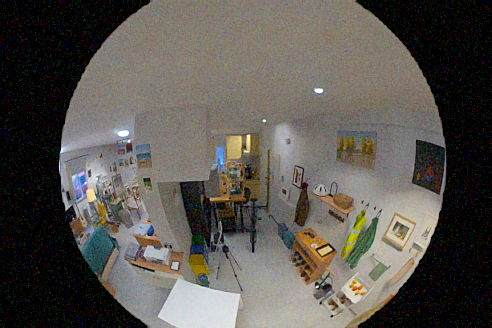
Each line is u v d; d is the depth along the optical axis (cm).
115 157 388.4
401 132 52.7
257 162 507.2
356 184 117.1
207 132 147.4
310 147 204.1
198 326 30.1
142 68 30.7
